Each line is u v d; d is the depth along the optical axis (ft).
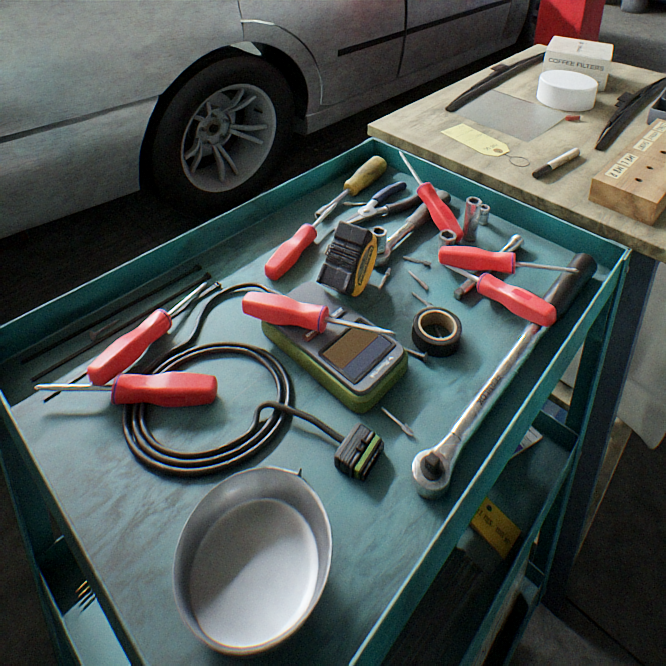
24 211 5.077
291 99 7.324
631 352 2.619
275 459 1.561
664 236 2.382
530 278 2.298
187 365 1.843
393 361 1.790
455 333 1.934
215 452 1.558
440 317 2.032
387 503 1.463
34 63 4.836
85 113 5.223
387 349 1.829
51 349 1.884
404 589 1.182
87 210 7.060
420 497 1.480
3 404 1.550
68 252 6.295
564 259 2.420
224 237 2.460
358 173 2.881
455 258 2.273
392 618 1.168
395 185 2.862
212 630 1.172
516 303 2.004
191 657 1.166
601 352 2.403
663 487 4.084
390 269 2.297
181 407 1.700
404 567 1.330
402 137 3.181
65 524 1.300
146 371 1.795
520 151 3.070
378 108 10.392
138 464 1.535
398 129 3.278
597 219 2.484
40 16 4.851
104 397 1.723
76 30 5.063
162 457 1.537
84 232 6.642
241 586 1.249
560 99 3.616
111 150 5.500
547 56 4.069
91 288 2.016
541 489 2.576
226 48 6.731
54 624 2.310
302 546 1.327
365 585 1.294
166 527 1.392
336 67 7.743
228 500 1.379
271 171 7.372
